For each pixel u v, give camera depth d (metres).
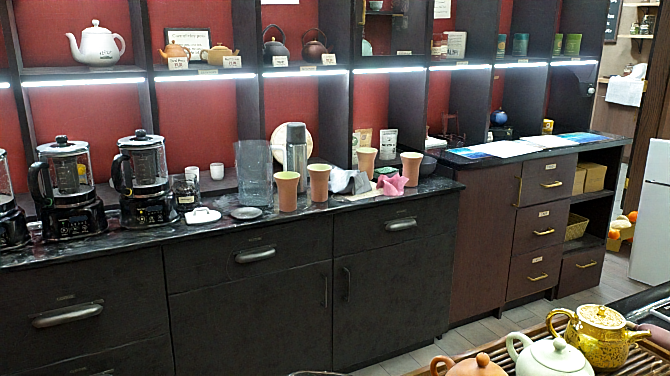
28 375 1.438
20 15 1.662
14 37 1.518
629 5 5.208
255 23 1.767
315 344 1.905
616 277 2.953
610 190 2.699
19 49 1.653
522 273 2.474
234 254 1.639
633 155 3.760
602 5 2.600
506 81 2.744
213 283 1.634
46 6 1.689
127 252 1.475
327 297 1.870
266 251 1.671
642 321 0.995
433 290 2.127
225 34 1.989
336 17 2.015
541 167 2.325
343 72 1.983
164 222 1.575
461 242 2.211
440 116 2.614
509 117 2.761
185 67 1.717
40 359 1.442
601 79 5.364
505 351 0.814
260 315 1.753
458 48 2.383
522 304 2.643
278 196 1.712
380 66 2.047
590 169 2.616
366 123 2.412
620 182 4.745
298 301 1.813
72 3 1.721
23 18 1.668
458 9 2.464
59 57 1.746
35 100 1.748
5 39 1.438
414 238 1.994
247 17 1.830
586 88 2.697
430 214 2.000
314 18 2.144
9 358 1.401
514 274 2.447
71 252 1.401
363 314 1.978
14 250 1.409
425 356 2.233
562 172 2.406
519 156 2.214
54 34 1.721
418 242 2.010
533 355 0.696
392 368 2.154
